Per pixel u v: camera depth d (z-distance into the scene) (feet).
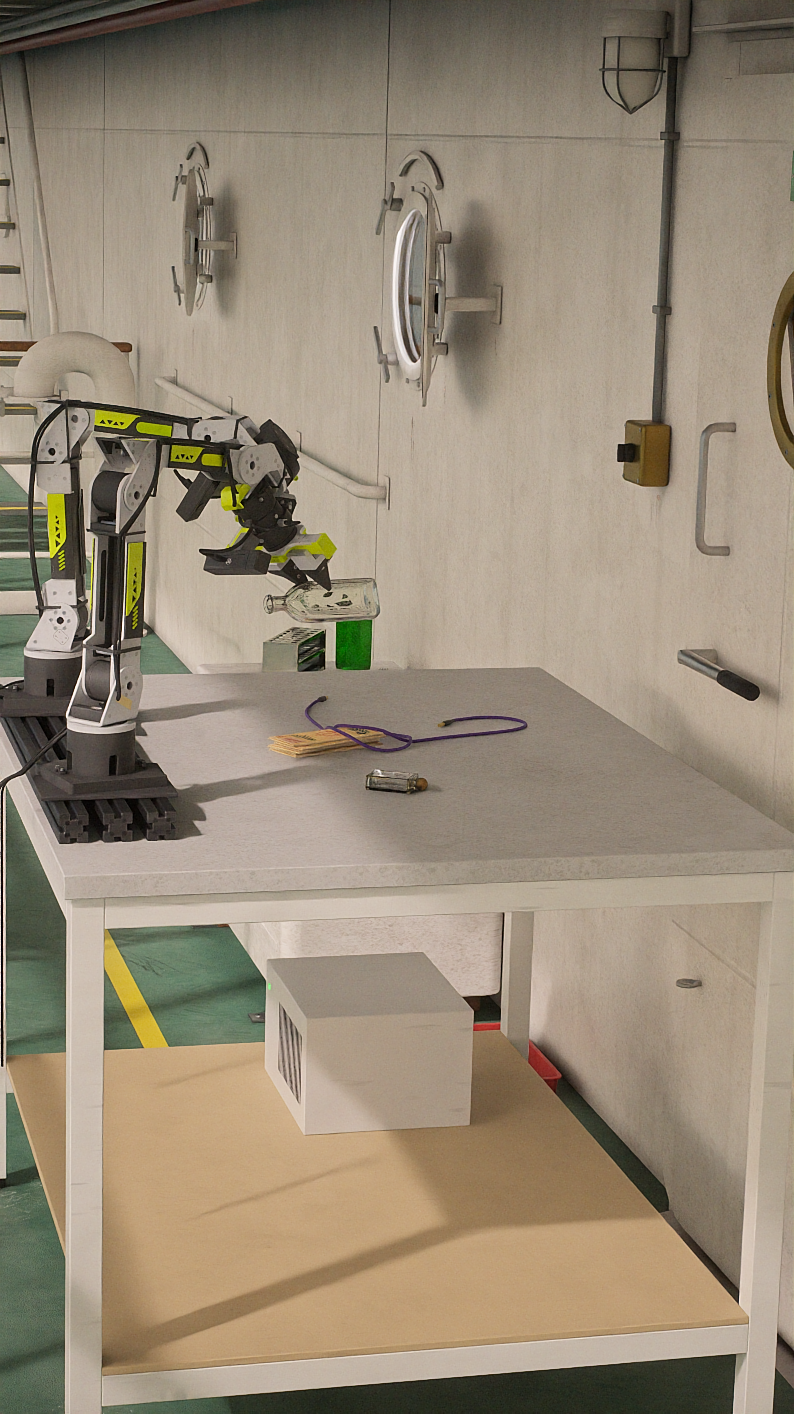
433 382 20.922
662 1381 13.705
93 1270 11.835
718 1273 14.988
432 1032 14.845
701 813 12.796
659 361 15.893
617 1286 12.943
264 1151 14.540
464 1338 12.334
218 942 20.956
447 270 20.461
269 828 12.294
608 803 12.940
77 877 11.434
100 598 12.445
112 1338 12.232
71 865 11.580
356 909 11.792
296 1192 13.987
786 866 12.203
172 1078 15.625
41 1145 14.536
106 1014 19.169
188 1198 13.868
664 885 12.115
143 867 11.581
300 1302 12.666
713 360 14.745
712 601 14.843
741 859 12.143
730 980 14.715
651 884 12.099
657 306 15.826
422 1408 13.340
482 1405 13.390
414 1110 14.912
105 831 11.955
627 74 15.401
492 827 12.424
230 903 11.651
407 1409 13.325
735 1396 12.855
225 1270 13.000
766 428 14.039
